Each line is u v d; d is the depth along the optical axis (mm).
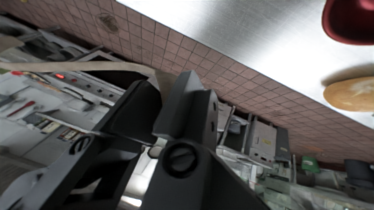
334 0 145
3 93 1688
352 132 1573
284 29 224
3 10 1806
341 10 170
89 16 1344
